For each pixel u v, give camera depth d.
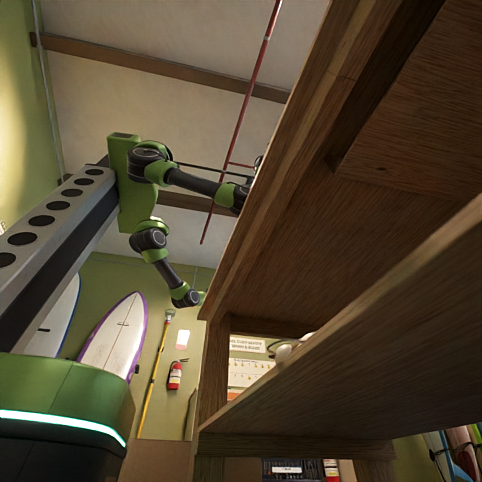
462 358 0.338
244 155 3.079
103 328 3.012
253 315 1.271
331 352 0.324
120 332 3.009
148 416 2.710
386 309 0.247
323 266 0.993
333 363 0.352
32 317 0.701
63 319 2.888
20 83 2.144
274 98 2.437
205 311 1.248
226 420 0.659
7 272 0.609
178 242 4.158
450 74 0.448
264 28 2.218
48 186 2.963
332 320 0.292
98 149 3.034
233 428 0.749
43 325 2.800
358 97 0.568
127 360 2.760
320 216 0.815
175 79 2.508
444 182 0.607
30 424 0.317
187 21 2.186
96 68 2.439
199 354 3.361
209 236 4.055
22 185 2.523
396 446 2.985
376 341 0.299
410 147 0.546
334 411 0.571
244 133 2.889
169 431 2.647
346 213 0.805
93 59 2.214
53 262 0.758
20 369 0.360
